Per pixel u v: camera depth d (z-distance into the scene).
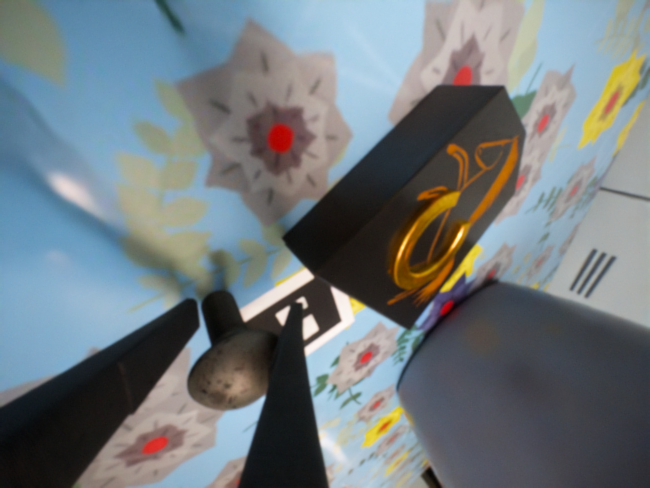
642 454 0.142
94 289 0.084
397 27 0.094
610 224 0.468
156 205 0.081
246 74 0.077
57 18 0.055
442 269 0.141
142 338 0.071
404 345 0.247
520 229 0.259
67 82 0.060
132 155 0.072
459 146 0.098
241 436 0.173
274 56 0.079
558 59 0.155
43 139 0.062
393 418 0.355
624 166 0.411
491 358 0.209
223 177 0.088
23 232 0.068
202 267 0.100
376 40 0.093
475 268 0.247
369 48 0.093
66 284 0.079
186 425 0.139
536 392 0.181
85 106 0.063
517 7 0.119
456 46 0.112
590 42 0.164
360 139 0.109
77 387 0.053
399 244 0.106
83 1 0.056
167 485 0.156
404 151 0.102
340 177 0.113
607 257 0.501
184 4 0.064
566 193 0.280
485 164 0.113
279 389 0.053
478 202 0.126
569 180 0.265
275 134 0.090
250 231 0.103
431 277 0.131
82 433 0.053
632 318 0.526
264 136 0.088
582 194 0.312
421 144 0.099
